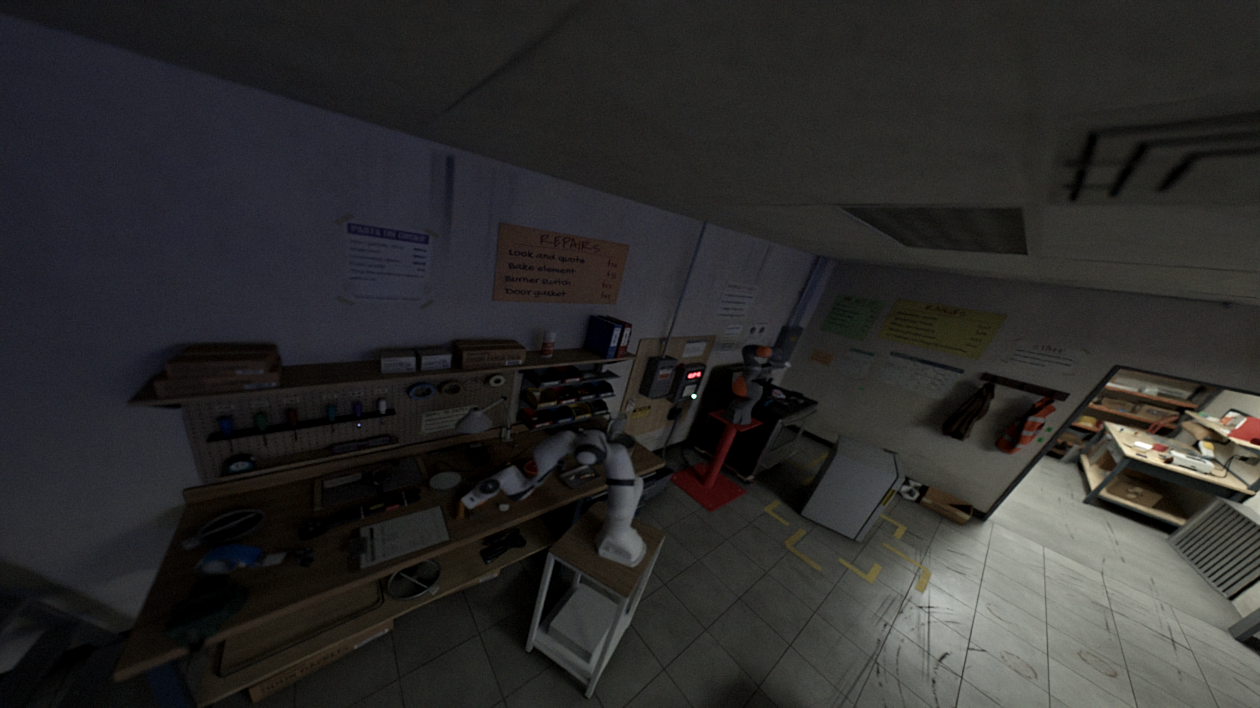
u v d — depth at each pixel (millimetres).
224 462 1392
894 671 1856
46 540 1205
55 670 1369
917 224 1505
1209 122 639
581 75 655
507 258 1736
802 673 1776
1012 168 767
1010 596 2475
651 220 2185
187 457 1334
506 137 1146
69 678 1354
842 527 2805
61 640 1185
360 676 1495
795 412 3076
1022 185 856
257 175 1128
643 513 2713
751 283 3214
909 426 3717
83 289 1023
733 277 2998
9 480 1098
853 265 4018
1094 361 2790
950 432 3407
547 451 1307
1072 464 5014
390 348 1598
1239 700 1994
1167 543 3428
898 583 2433
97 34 834
